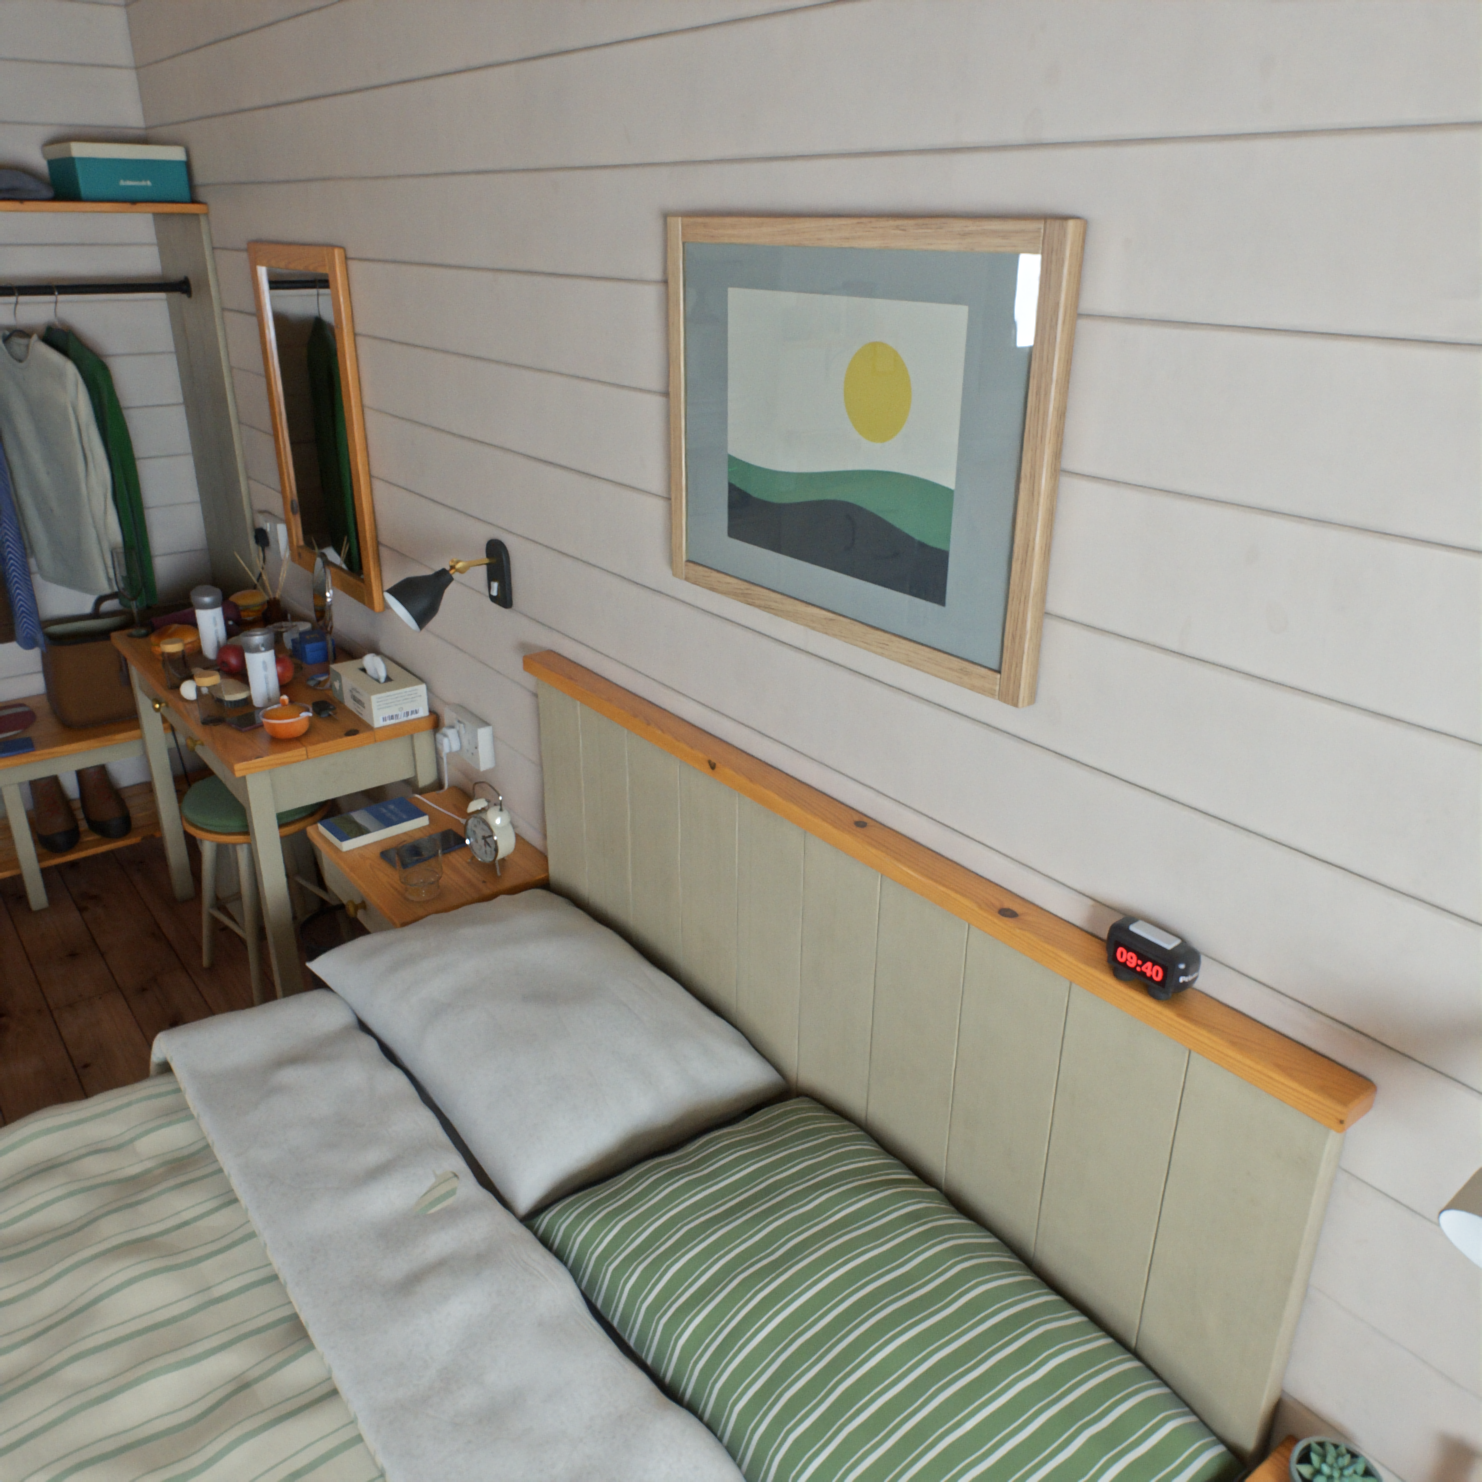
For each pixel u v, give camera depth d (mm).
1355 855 1015
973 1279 1276
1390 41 852
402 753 2566
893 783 1457
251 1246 1474
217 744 2405
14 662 3433
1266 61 922
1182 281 1017
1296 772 1040
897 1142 1553
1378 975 1023
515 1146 1522
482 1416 1212
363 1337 1294
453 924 1917
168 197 2980
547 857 2282
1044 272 1089
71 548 3165
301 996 1883
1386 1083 1041
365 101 2151
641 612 1820
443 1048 1677
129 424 3423
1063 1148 1315
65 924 3201
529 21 1688
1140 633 1131
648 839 1883
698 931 1828
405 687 2510
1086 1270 1331
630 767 1875
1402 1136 1041
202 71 2777
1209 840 1124
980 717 1319
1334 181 904
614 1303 1327
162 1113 1696
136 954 3075
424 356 2205
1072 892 1275
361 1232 1433
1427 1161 1028
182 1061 1718
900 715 1419
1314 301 935
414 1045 1717
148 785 3706
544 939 1859
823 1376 1173
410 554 2475
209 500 3513
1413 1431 1101
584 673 1965
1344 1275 1119
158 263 3343
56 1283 1415
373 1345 1286
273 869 2454
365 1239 1424
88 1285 1405
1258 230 957
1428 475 900
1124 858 1207
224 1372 1317
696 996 1879
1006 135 1120
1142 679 1141
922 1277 1276
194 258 3086
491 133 1839
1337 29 877
